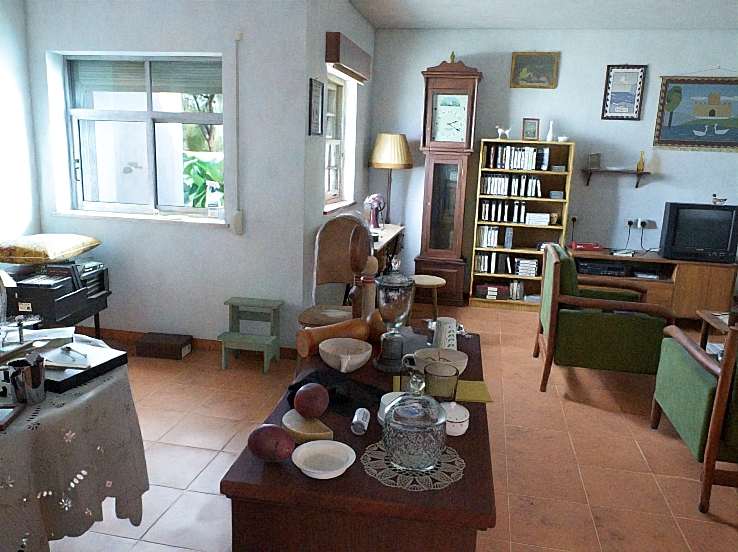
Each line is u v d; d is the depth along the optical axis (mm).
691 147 5137
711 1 4081
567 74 5219
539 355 4285
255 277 3940
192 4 3657
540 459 2824
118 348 4084
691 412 2575
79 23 3827
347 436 1205
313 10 3655
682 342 2784
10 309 3254
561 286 3536
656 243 5353
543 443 2980
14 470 1354
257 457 1083
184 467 2629
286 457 1072
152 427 2983
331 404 1340
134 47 3786
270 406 3276
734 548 2227
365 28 5091
